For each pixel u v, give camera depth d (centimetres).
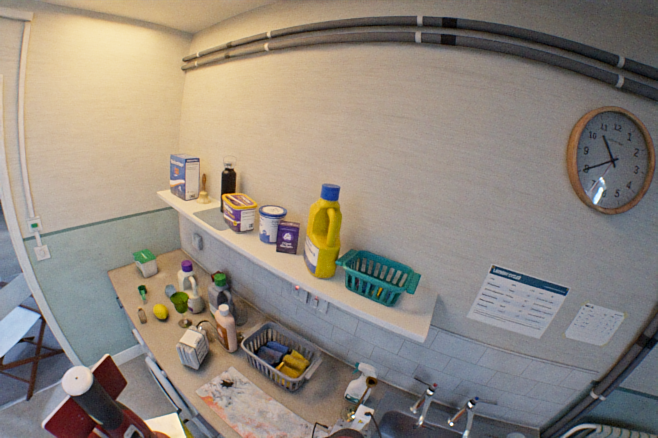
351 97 76.0
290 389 74.9
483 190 59.5
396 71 66.6
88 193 95.9
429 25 55.5
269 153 98.8
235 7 90.0
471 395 64.9
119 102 99.1
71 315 87.9
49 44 52.5
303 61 83.1
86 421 24.1
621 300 35.0
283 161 95.4
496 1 44.9
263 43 91.9
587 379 38.7
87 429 23.5
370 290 68.0
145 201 131.2
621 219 35.6
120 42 85.4
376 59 69.0
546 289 50.8
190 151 134.8
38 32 45.4
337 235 73.6
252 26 93.9
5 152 48.9
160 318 93.1
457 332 68.0
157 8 79.9
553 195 48.3
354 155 79.1
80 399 23.1
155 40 102.8
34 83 53.3
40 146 65.2
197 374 73.0
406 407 71.3
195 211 104.4
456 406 68.6
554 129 45.4
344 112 78.3
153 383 116.8
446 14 54.2
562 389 44.1
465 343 65.8
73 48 64.1
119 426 30.1
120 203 115.7
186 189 113.4
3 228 178.8
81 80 75.0
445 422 62.0
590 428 30.3
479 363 63.2
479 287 63.0
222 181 103.4
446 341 69.5
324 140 84.1
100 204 103.9
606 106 32.3
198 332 81.3
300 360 89.5
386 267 79.2
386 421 72.5
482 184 59.4
